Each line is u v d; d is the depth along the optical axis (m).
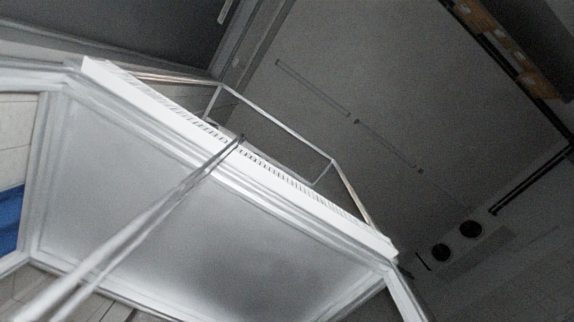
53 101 0.325
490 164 2.852
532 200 2.603
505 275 2.433
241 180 0.376
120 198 0.439
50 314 0.827
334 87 2.505
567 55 1.585
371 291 0.491
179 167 0.406
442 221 3.252
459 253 2.686
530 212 2.555
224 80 1.648
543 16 1.489
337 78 2.464
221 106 2.024
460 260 2.667
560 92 1.694
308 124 2.690
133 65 0.686
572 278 1.982
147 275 0.533
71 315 0.860
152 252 0.499
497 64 2.295
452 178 2.950
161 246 0.490
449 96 2.511
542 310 2.034
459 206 3.135
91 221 0.466
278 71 2.448
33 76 0.273
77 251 0.506
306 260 0.497
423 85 2.469
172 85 0.968
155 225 0.131
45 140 0.352
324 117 2.650
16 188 0.517
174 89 1.027
